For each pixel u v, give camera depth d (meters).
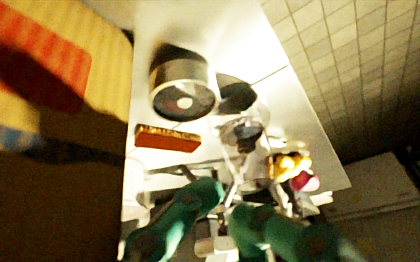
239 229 0.117
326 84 1.746
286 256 0.087
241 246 0.116
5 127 0.086
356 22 1.274
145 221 0.860
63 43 0.125
